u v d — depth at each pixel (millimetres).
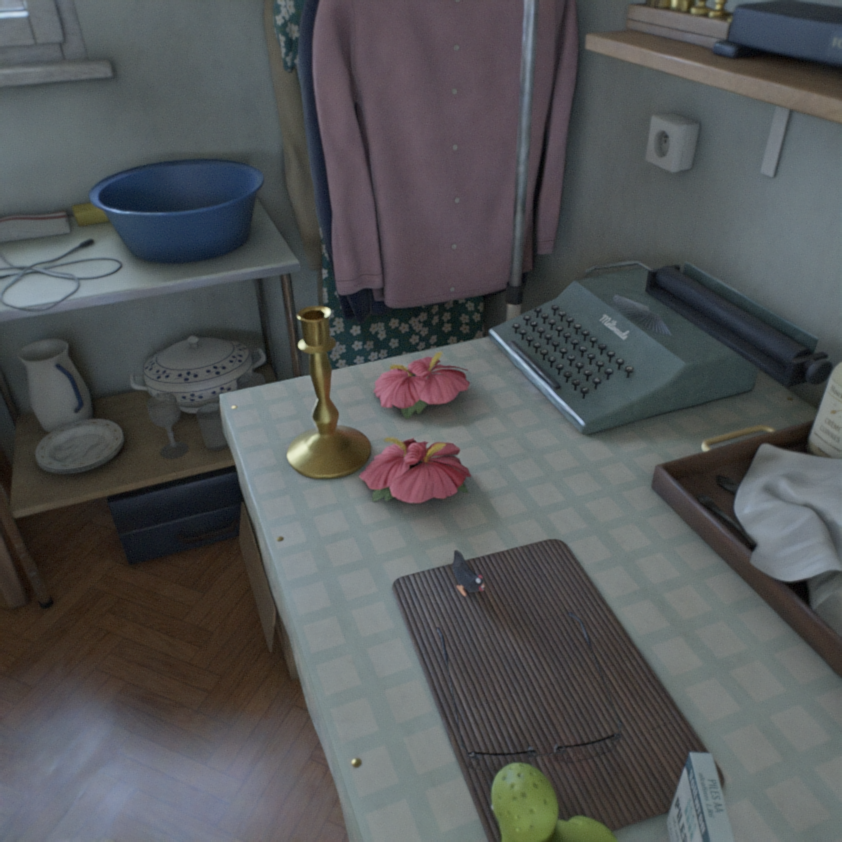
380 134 1316
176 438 1798
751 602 760
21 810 1359
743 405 1043
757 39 828
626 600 765
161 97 1664
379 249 1464
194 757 1434
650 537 838
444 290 1549
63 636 1674
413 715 664
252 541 1602
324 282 1747
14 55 1557
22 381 1891
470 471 938
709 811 496
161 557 1865
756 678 688
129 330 1921
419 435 1002
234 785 1388
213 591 1771
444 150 1380
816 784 607
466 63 1309
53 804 1367
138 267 1480
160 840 1311
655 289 1149
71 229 1654
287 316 1570
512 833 524
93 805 1364
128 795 1377
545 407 1049
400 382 1046
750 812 590
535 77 1364
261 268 1475
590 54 1368
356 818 592
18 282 1433
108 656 1627
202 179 1656
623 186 1365
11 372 1869
